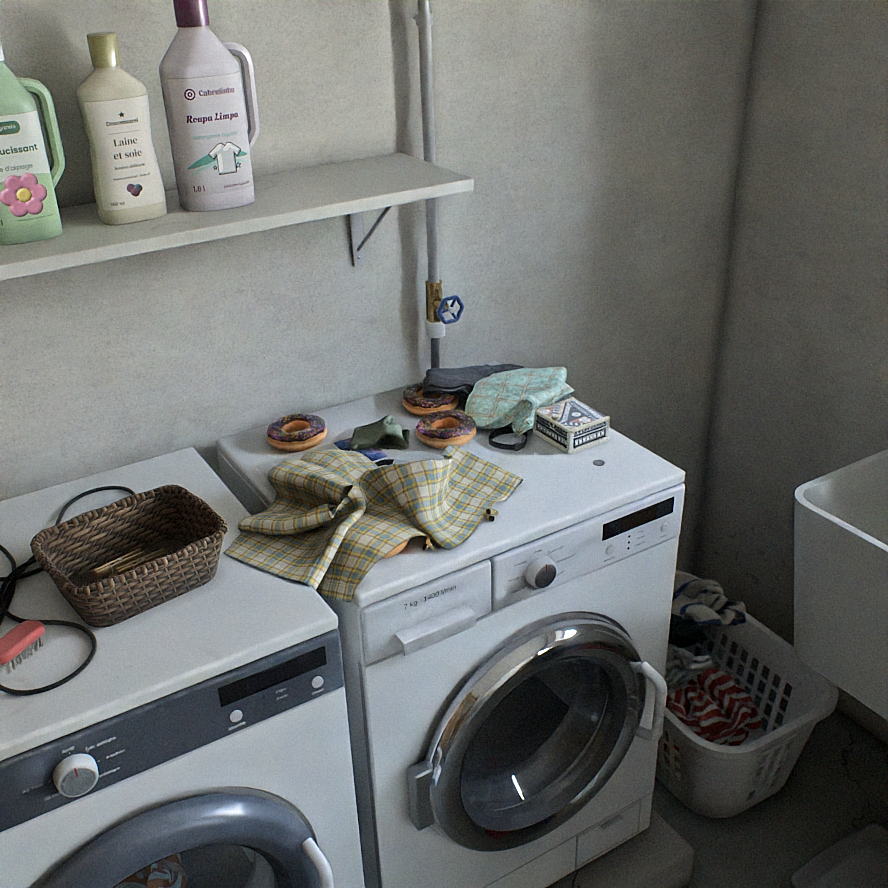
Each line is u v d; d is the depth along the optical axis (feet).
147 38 4.937
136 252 4.525
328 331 6.142
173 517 4.860
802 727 6.774
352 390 6.408
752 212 7.447
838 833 7.041
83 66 4.835
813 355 7.327
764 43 6.943
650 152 6.932
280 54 5.314
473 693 5.009
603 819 6.336
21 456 5.438
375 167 5.591
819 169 6.842
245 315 5.806
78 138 4.952
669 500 5.357
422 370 6.640
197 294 5.601
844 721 7.980
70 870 4.046
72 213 4.934
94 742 3.938
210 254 5.548
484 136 6.177
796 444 7.706
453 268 6.446
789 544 8.063
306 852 4.599
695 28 6.709
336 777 4.769
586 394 7.542
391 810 5.184
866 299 6.807
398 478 4.831
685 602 7.664
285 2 5.220
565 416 5.643
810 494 5.633
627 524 5.248
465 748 5.053
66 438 5.531
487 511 4.965
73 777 3.868
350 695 4.966
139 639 4.257
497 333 6.852
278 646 4.249
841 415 7.260
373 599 4.520
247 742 4.381
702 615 7.415
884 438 6.994
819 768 7.563
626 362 7.633
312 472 4.997
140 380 5.625
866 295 6.798
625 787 6.302
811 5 6.547
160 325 5.559
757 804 7.284
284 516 4.904
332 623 4.358
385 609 4.575
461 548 4.779
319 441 5.680
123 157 4.613
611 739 5.808
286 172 5.550
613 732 5.798
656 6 6.471
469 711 4.996
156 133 5.139
